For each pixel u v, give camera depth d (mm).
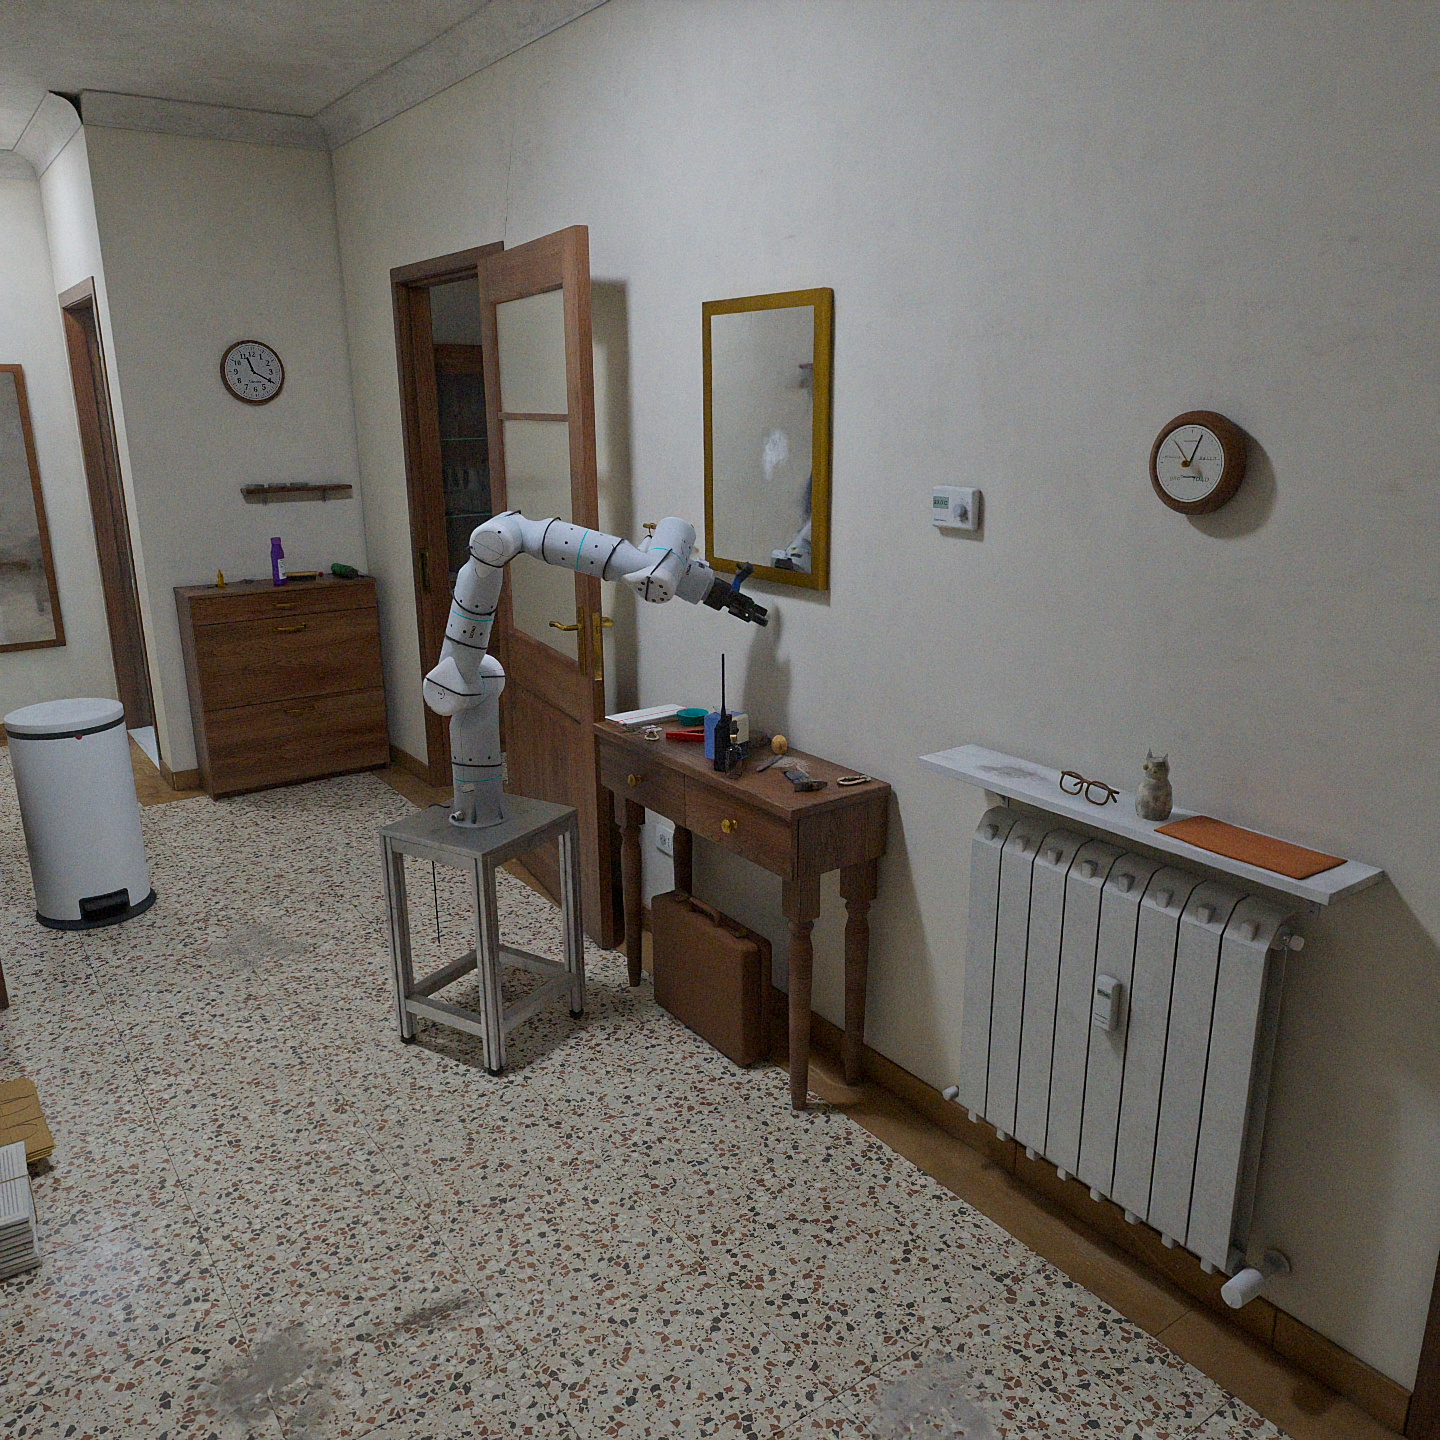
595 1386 2054
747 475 2957
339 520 5387
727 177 2869
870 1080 2965
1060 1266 2327
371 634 5291
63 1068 3048
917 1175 2603
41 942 3761
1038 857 2267
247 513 5151
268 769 5154
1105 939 2158
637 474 3427
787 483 2832
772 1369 2087
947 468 2435
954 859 2604
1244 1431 1954
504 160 3780
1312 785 1900
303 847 4543
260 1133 2771
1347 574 1799
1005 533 2336
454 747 2970
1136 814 2073
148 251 4720
